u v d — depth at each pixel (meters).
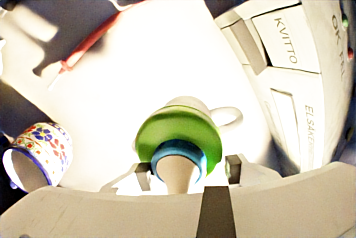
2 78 0.127
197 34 0.184
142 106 0.211
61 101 0.177
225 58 0.207
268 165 0.343
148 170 0.100
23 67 0.137
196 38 0.186
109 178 0.249
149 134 0.104
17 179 0.118
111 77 0.184
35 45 0.131
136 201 0.056
